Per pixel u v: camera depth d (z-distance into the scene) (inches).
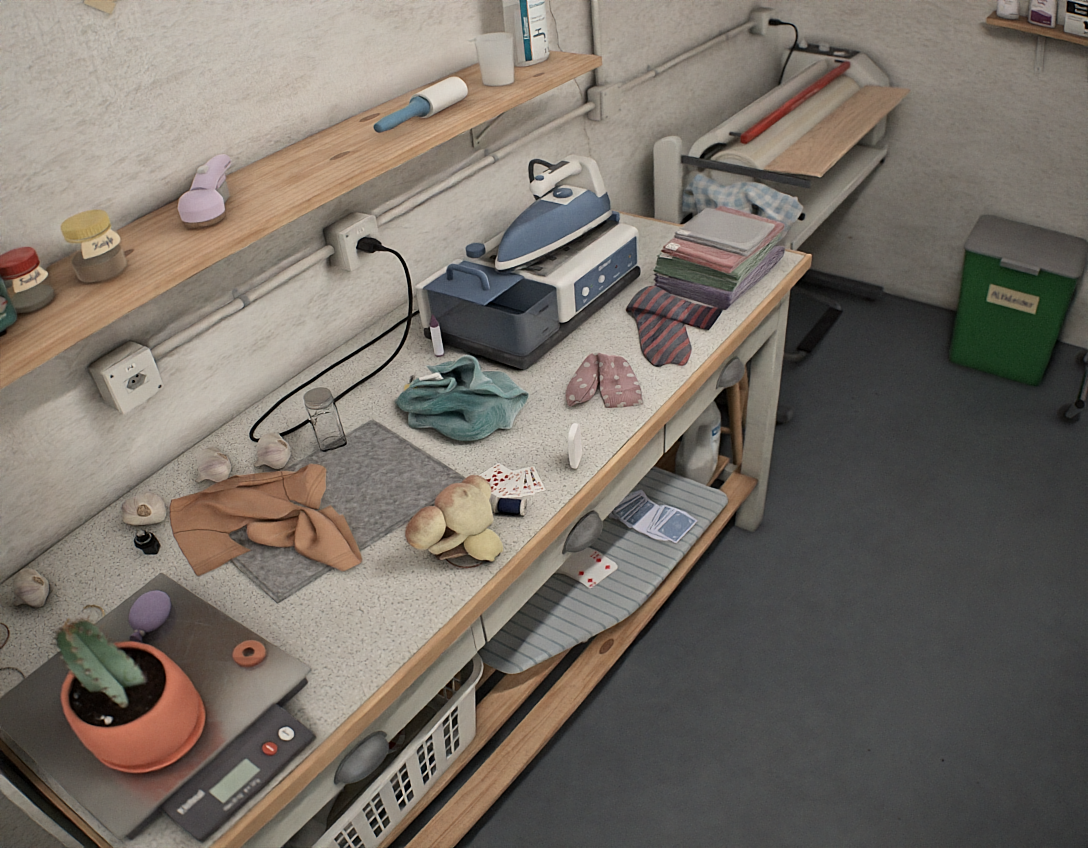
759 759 73.25
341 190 53.03
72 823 61.16
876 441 105.32
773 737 74.91
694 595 89.22
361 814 56.49
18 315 43.37
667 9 92.13
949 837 63.94
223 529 53.87
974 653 79.18
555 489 55.01
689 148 106.76
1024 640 79.40
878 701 76.49
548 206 67.88
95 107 46.87
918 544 91.44
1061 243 103.49
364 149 56.88
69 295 44.52
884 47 110.17
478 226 79.13
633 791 72.03
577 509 54.39
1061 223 109.10
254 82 55.07
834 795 69.31
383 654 45.81
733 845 66.74
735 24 105.99
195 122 52.67
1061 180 105.74
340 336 69.71
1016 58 100.11
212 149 54.40
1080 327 115.62
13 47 41.46
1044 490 95.50
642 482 86.92
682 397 61.98
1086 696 72.66
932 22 104.06
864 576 88.81
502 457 57.80
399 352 68.45
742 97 114.34
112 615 46.70
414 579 49.95
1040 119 102.86
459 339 66.85
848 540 93.07
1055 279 100.00
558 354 66.56
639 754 75.01
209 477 57.10
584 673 73.32
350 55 60.53
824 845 65.53
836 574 89.47
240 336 61.65
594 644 75.70
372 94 63.64
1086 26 88.48
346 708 43.15
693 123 105.44
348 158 55.85
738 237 70.13
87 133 47.09
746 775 72.10
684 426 67.59
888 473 100.69
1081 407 100.29
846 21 110.99
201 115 52.83
